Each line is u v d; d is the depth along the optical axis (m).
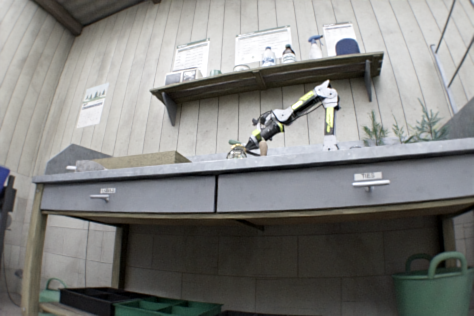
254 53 1.939
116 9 2.813
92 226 1.935
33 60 2.440
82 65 2.689
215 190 0.905
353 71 1.569
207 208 0.883
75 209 1.081
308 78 1.664
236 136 1.769
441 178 0.670
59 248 1.988
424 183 0.684
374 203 0.719
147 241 1.738
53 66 2.697
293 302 1.337
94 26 2.902
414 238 1.232
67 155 1.438
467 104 0.922
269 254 1.465
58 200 1.137
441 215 1.148
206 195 0.899
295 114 1.338
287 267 1.410
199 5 2.346
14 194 1.819
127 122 2.143
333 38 1.764
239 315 1.165
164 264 1.647
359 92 1.585
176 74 1.897
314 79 1.669
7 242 2.051
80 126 2.346
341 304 1.254
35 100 2.478
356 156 0.751
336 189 0.768
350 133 1.528
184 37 2.254
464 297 0.692
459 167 0.658
